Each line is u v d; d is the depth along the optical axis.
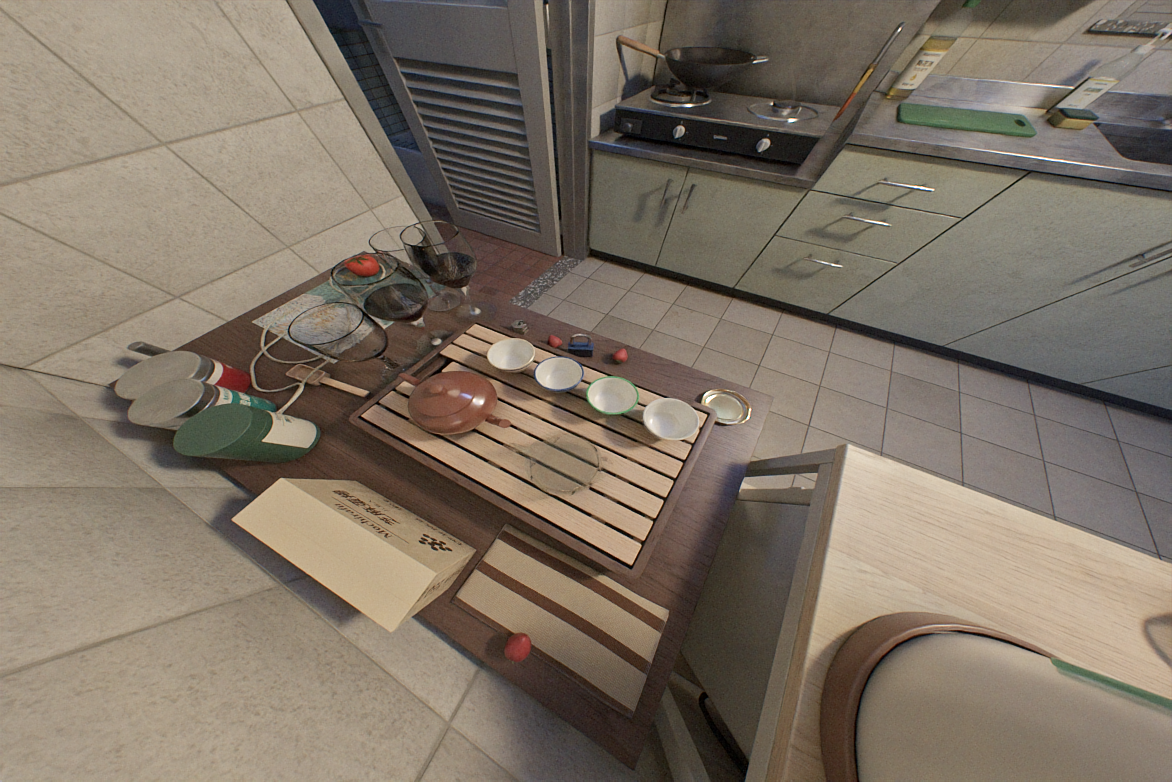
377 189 0.656
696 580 0.320
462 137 1.376
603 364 0.487
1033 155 0.731
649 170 1.165
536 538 0.343
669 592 0.315
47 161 0.352
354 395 0.453
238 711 0.170
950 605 0.237
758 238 1.209
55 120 0.343
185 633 0.196
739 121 0.971
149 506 0.286
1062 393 1.240
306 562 0.245
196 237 0.479
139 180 0.409
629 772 0.261
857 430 1.144
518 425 0.373
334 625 0.259
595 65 0.986
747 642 0.359
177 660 0.179
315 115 0.514
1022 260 0.910
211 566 0.255
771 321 1.479
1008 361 1.196
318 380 0.455
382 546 0.252
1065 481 1.035
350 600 0.231
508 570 0.323
